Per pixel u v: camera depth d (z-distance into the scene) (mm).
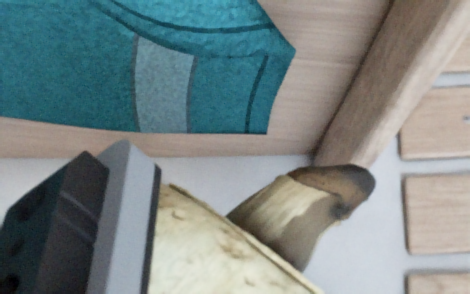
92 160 94
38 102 339
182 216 96
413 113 375
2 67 312
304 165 383
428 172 362
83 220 85
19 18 275
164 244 92
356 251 349
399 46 236
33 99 337
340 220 113
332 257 350
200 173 395
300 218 110
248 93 310
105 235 84
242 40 234
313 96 321
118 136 380
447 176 351
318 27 271
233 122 340
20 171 424
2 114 355
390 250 345
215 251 91
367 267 343
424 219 342
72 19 272
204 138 372
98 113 344
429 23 207
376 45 267
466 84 385
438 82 390
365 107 275
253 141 371
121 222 84
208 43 231
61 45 290
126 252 81
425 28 210
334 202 110
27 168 424
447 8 192
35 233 82
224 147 381
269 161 389
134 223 86
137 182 92
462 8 188
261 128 343
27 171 422
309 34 276
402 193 360
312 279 347
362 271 342
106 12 235
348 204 111
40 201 93
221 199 383
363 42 278
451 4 190
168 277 89
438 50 207
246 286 88
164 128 353
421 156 362
